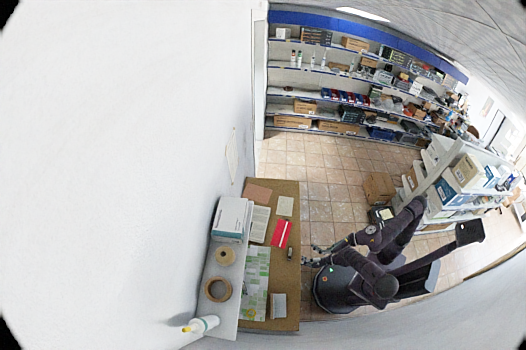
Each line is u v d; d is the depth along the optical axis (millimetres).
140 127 273
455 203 1371
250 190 1493
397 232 633
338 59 2569
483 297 310
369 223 2236
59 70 83
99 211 186
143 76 249
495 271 642
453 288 1221
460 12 180
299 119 3242
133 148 262
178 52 339
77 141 140
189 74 420
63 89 99
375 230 620
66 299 86
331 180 2731
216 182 789
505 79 348
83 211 154
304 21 1818
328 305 1373
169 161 393
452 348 130
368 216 2303
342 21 1731
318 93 2996
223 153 864
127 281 226
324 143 3332
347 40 2039
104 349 106
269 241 1210
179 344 354
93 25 102
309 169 2867
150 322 259
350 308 1333
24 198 60
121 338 157
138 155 278
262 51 2061
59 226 109
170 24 270
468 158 1084
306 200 2476
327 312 1441
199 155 575
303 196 2518
